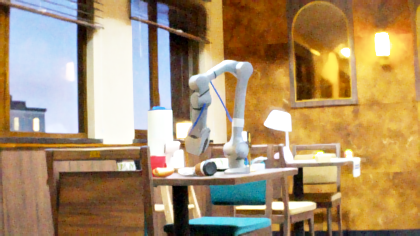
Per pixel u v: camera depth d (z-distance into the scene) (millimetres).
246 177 2690
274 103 6125
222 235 3323
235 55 6289
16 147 3463
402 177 5641
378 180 5725
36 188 3604
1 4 3371
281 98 6100
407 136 5637
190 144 2884
